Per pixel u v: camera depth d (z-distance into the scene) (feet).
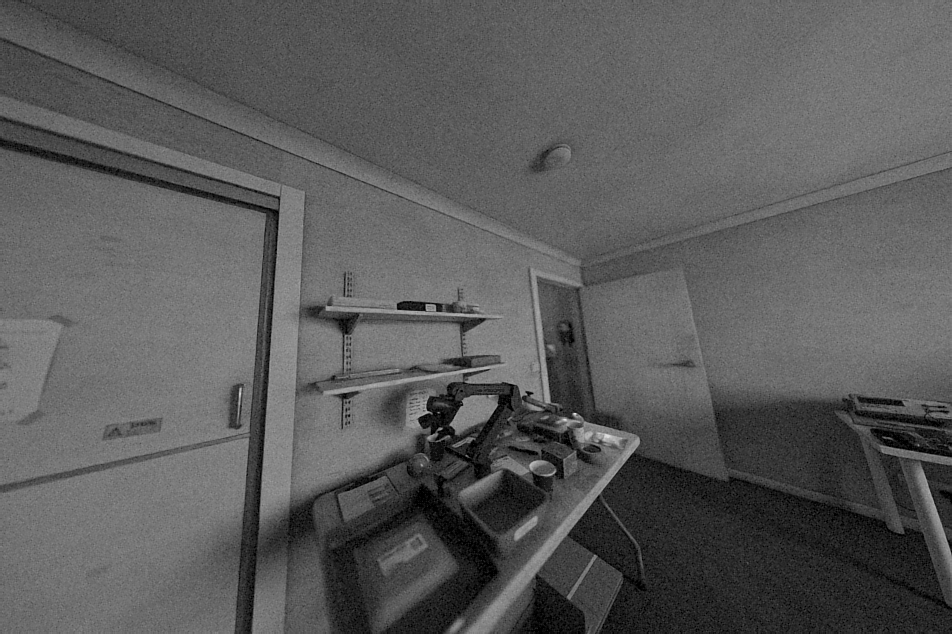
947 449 2.649
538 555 1.637
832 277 4.301
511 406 2.816
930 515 2.711
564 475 2.463
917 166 3.697
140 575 1.805
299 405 2.456
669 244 6.181
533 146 3.044
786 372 4.651
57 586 1.595
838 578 2.991
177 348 2.102
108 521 1.754
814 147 3.270
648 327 6.119
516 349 5.009
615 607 2.780
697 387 5.344
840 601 2.742
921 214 3.715
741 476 5.021
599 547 3.571
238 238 2.493
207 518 2.060
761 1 1.781
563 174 3.597
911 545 3.388
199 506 2.042
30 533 1.566
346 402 2.746
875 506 3.901
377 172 3.338
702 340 5.611
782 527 3.785
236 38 1.862
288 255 2.557
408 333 3.410
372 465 2.820
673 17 1.850
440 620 1.255
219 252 2.380
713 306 5.491
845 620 2.565
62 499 1.654
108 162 1.906
